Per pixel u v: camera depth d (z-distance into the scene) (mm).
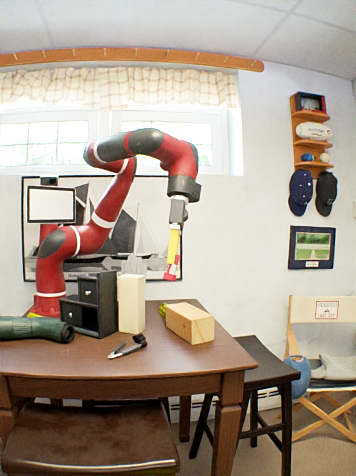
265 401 1852
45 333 1002
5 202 1656
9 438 661
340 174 1932
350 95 1932
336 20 1249
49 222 1340
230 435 879
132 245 1752
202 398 1799
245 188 1840
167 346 1004
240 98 1817
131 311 1118
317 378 1426
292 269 1903
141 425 794
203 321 1028
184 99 1793
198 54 1699
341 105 1921
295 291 1913
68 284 1722
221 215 1826
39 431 718
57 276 1326
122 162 1236
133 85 1758
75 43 1617
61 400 1498
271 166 1858
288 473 1072
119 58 1690
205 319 1030
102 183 1716
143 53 1708
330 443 1405
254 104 1830
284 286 1900
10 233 1666
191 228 1805
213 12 1339
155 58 1719
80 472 605
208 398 1401
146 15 1377
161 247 1774
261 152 1846
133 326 1118
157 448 689
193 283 1819
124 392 848
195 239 1810
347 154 1937
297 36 1478
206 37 1596
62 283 1358
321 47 1552
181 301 1590
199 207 1806
